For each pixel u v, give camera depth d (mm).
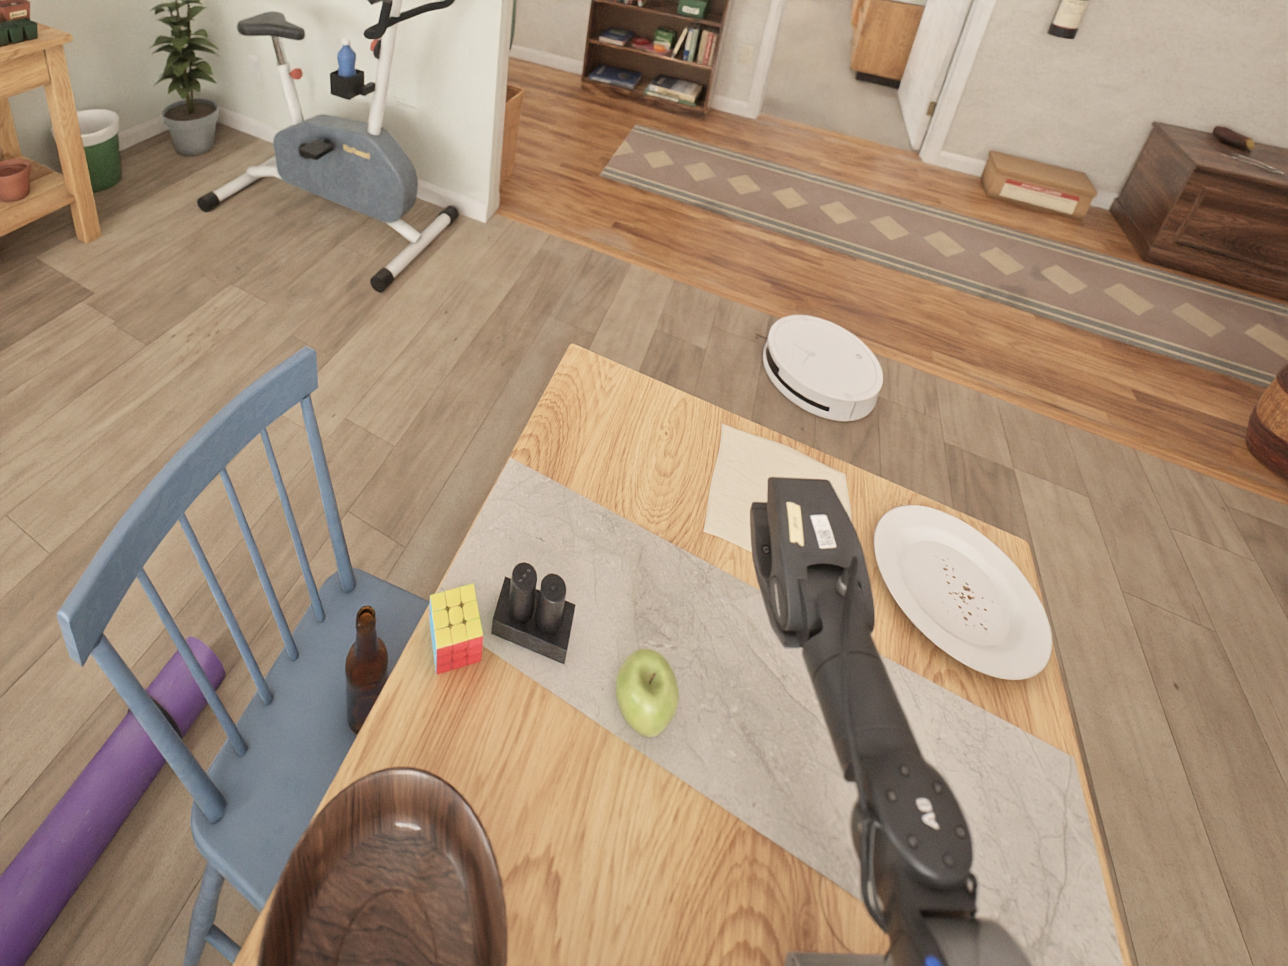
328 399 1945
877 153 3658
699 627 834
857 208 3114
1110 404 2138
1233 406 2167
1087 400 2147
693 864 647
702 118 3858
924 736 750
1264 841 1216
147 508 787
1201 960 1080
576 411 1118
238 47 3206
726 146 3606
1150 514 1796
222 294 2307
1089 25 3095
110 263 2410
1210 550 1715
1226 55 2906
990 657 814
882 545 930
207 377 1985
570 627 798
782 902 628
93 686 1300
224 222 2679
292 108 2639
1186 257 2809
